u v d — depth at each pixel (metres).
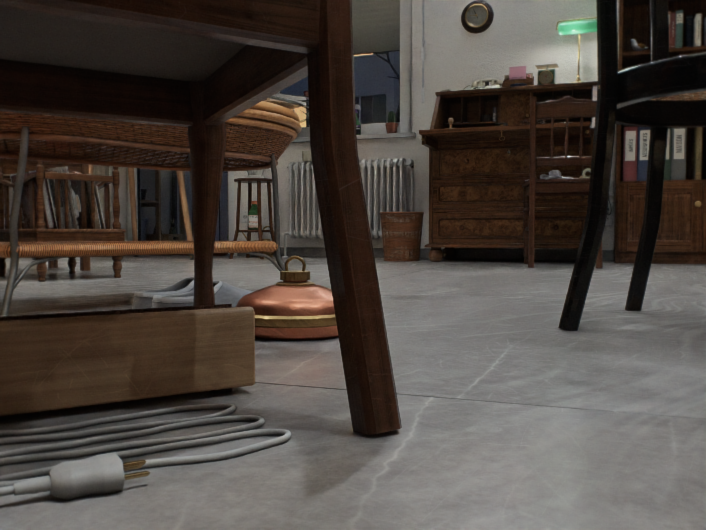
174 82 1.049
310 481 0.480
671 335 1.173
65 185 2.531
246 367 0.739
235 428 0.594
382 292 2.030
